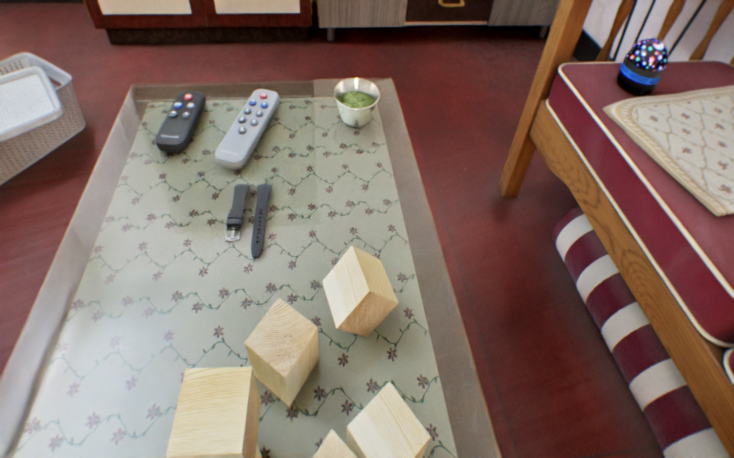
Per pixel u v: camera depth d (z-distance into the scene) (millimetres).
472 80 1629
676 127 761
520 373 879
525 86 1619
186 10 1583
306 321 369
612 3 1570
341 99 649
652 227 687
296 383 367
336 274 403
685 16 1271
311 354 376
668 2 1328
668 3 1329
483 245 1098
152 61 1602
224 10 1601
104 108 1397
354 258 391
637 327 819
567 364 898
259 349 350
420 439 311
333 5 1633
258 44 1728
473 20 1746
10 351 856
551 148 970
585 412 834
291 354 349
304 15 1653
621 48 1534
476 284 1018
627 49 1506
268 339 356
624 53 1521
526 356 905
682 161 702
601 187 804
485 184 1250
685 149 720
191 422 263
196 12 1594
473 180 1258
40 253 1013
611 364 902
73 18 1794
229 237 488
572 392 859
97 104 1409
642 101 815
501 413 825
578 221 988
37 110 1123
